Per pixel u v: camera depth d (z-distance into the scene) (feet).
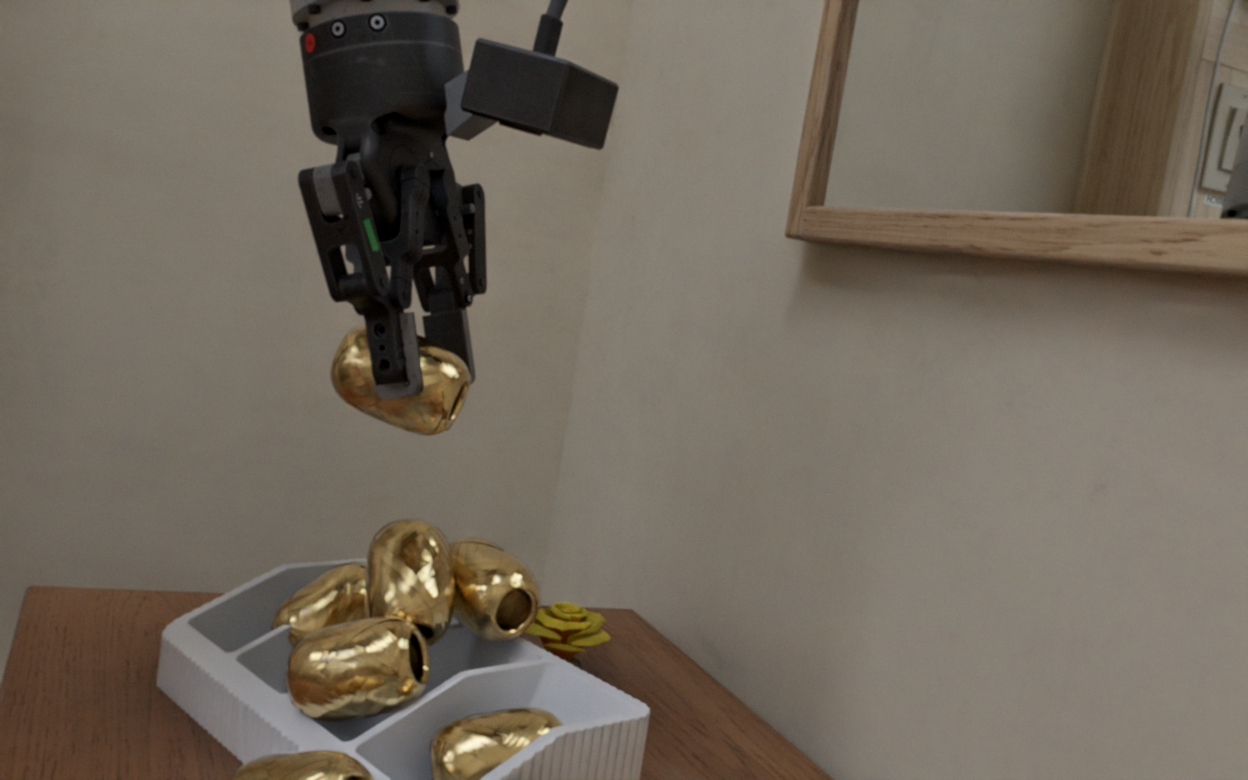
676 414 3.231
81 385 3.403
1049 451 1.948
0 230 3.267
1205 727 1.626
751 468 2.829
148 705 2.076
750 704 2.718
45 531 3.425
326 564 2.372
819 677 2.479
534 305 3.882
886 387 2.374
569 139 1.768
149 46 3.339
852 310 2.513
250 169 3.489
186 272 3.464
